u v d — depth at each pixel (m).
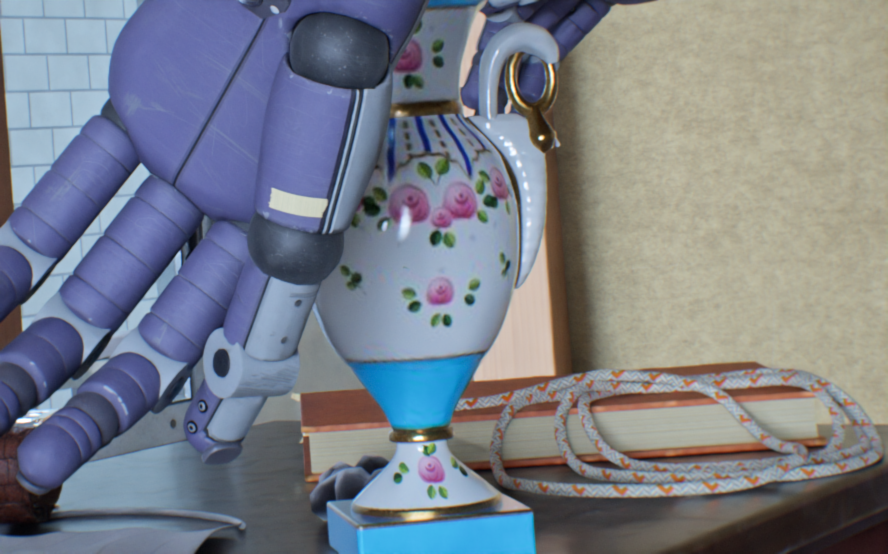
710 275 2.468
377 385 0.770
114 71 0.615
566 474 0.943
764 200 2.428
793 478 0.880
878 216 2.358
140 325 0.615
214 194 0.611
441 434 0.774
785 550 0.829
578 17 1.213
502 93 1.190
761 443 0.972
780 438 0.975
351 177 0.580
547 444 0.978
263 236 0.587
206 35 0.596
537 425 0.978
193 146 0.609
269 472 1.015
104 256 0.617
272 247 0.584
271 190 0.582
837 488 0.871
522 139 0.782
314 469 0.977
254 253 0.590
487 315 0.761
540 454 0.976
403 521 0.752
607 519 0.823
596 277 2.546
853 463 0.894
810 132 2.396
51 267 0.620
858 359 2.377
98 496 0.977
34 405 0.601
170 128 0.611
